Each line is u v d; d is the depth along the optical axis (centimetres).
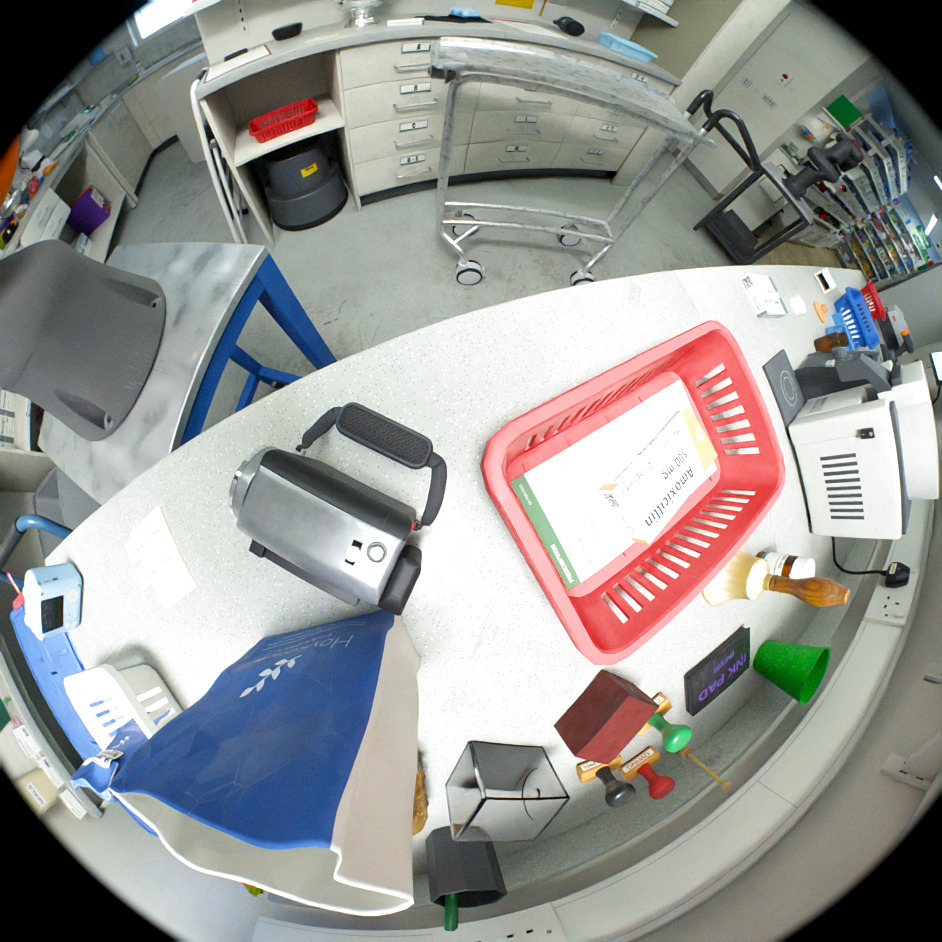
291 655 14.9
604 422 27.0
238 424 22.0
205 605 19.9
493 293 125.6
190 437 27.8
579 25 40.0
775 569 25.8
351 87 51.5
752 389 22.4
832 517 27.4
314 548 14.9
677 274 31.2
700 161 155.7
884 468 17.8
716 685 25.9
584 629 17.7
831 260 247.0
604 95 37.3
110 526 18.1
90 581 16.4
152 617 18.3
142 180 89.6
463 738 22.7
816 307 40.2
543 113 86.5
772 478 23.0
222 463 21.5
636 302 29.3
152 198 94.7
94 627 15.6
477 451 25.1
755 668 28.3
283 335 109.7
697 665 27.0
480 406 25.5
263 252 28.2
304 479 15.4
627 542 26.2
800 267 41.9
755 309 33.7
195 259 25.9
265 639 19.9
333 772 6.2
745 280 33.1
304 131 63.5
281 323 43.0
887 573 21.3
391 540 15.6
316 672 13.1
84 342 14.0
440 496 24.2
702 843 11.3
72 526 56.4
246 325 106.9
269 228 103.7
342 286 115.3
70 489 59.3
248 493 14.5
